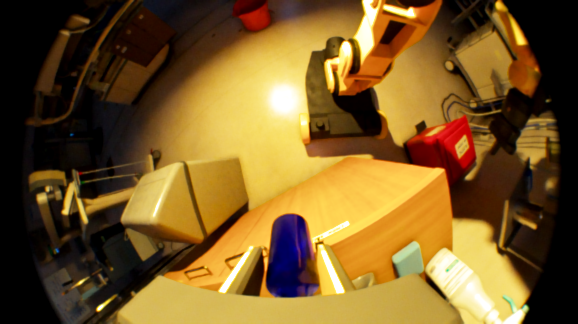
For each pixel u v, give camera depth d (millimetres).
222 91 1109
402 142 1026
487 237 265
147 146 1274
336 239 260
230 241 618
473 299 90
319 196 569
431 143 669
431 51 816
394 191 286
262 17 839
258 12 760
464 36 523
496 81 346
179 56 1082
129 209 429
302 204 593
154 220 374
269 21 936
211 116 1150
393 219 237
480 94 616
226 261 342
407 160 1041
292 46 995
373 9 182
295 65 1023
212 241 797
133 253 989
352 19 881
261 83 1072
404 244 241
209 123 1161
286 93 1068
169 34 752
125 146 1329
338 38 646
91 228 1278
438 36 746
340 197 444
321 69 859
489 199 359
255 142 1147
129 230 1070
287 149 1131
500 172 364
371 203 306
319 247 92
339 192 488
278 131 1118
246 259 77
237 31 1002
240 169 1161
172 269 600
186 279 400
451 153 568
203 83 1111
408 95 953
